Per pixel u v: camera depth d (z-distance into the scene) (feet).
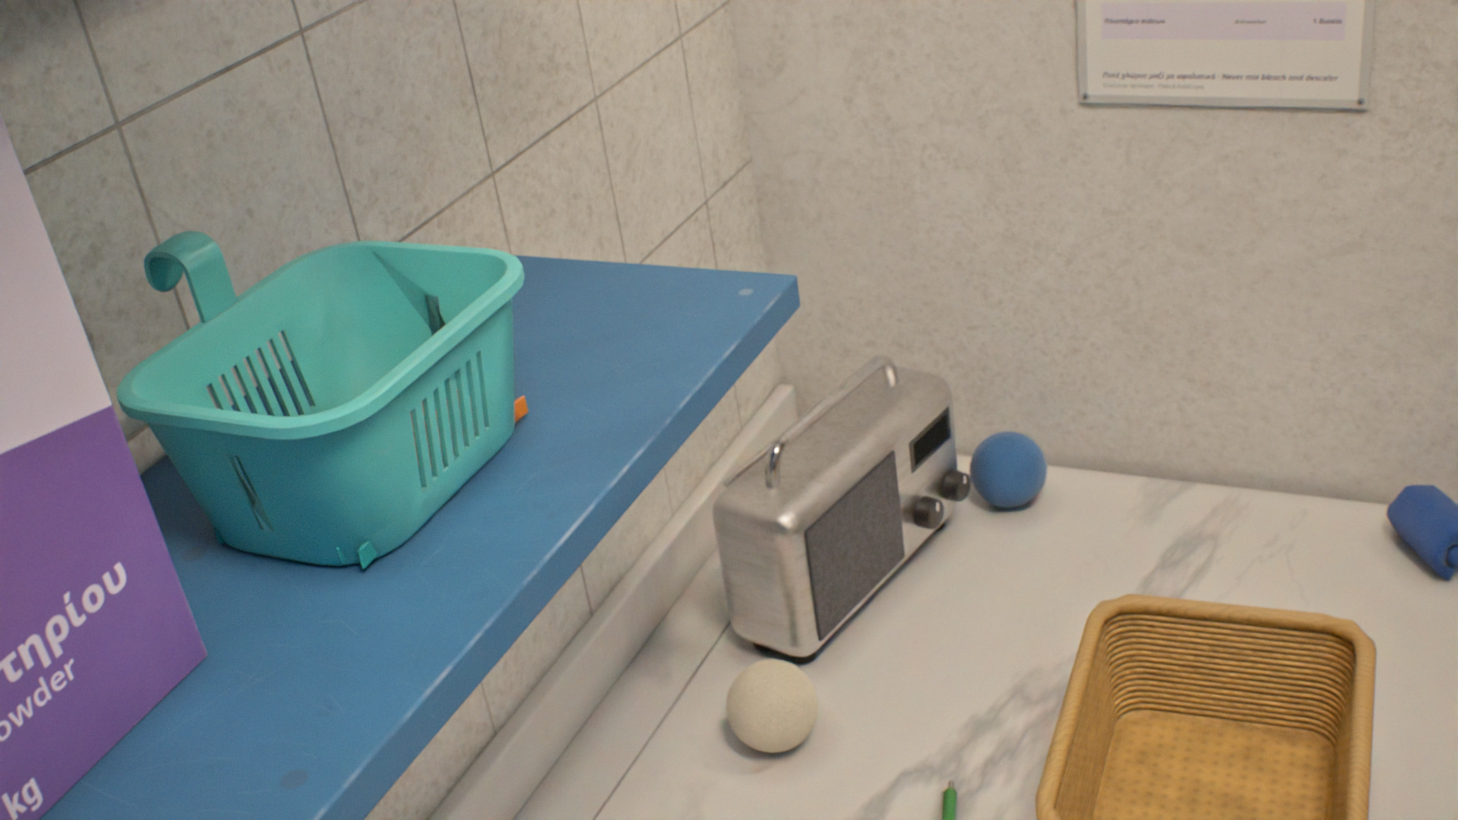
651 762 4.028
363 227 3.248
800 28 4.599
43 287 1.944
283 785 2.011
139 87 2.679
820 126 4.737
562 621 4.144
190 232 2.562
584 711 4.173
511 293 2.543
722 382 2.867
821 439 4.296
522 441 2.692
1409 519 4.306
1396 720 3.821
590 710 4.202
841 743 3.999
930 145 4.624
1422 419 4.446
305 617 2.325
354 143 3.195
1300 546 4.456
